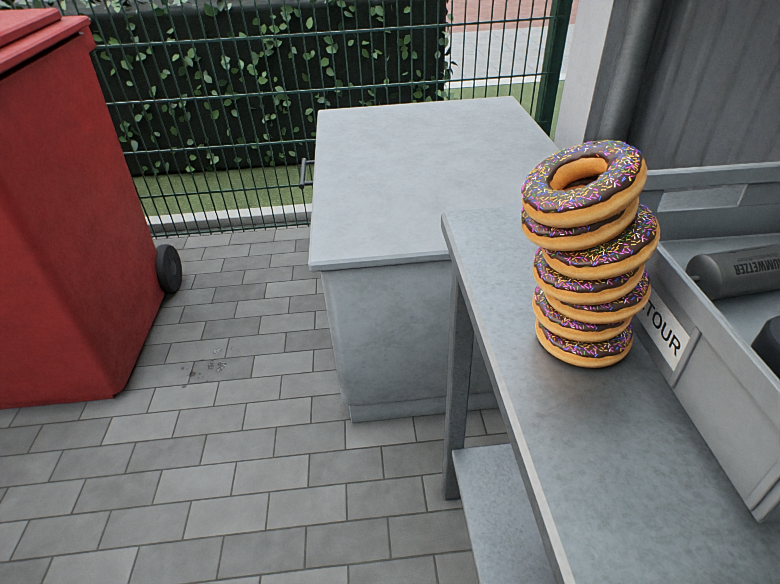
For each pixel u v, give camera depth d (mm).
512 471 1111
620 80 1340
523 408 505
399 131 1661
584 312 489
